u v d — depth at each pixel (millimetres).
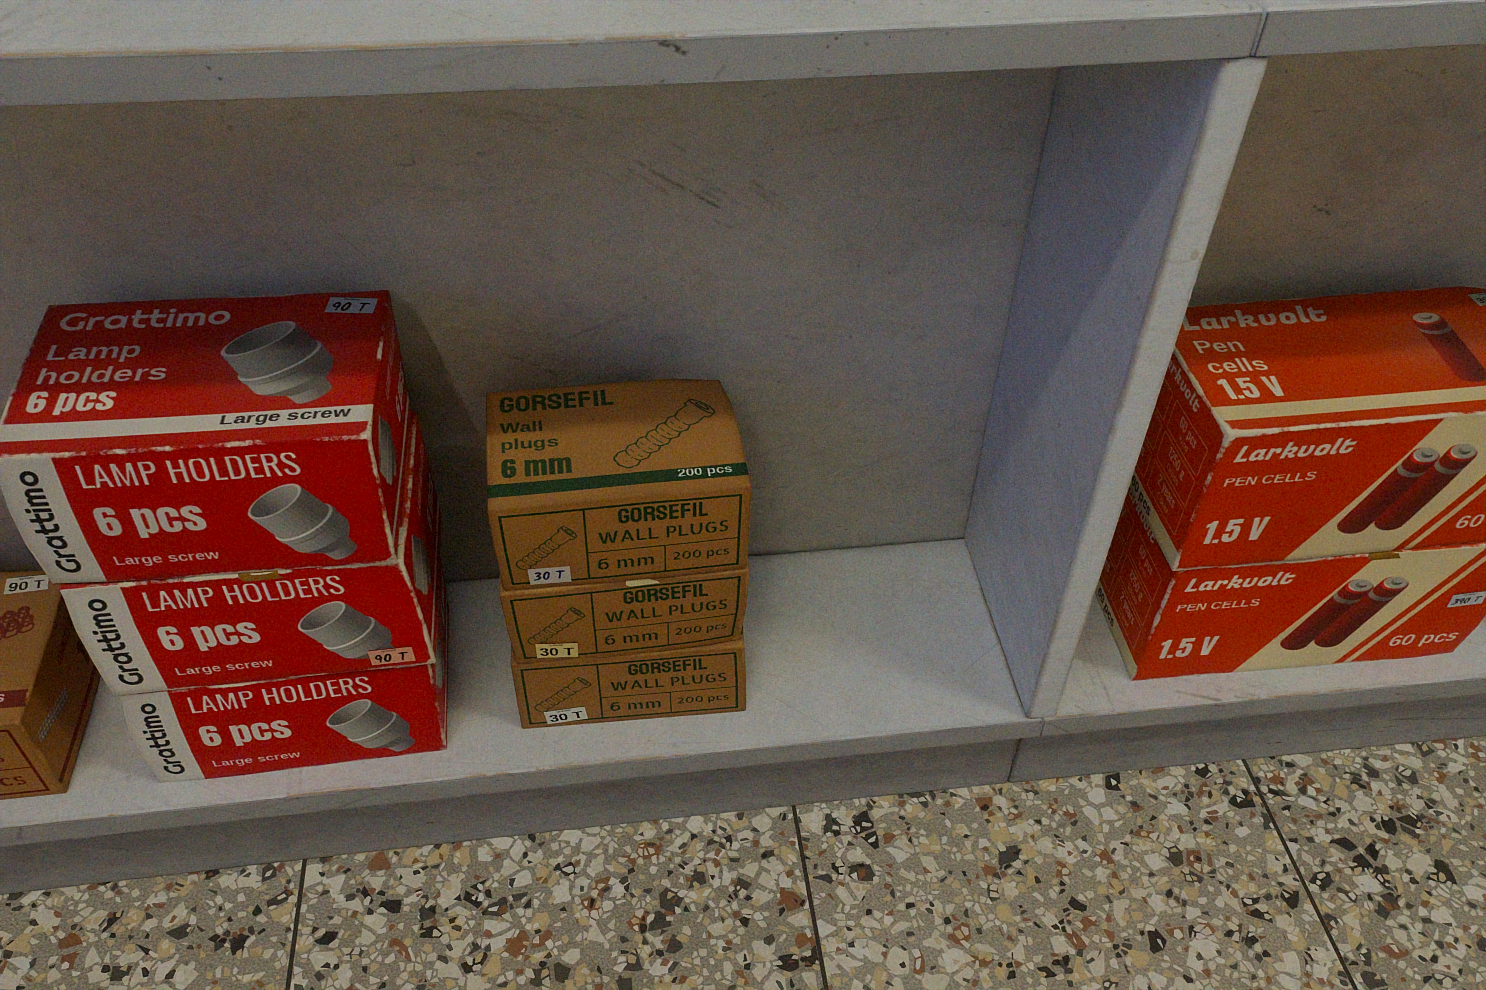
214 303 613
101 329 597
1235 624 738
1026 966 741
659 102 603
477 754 719
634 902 763
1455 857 799
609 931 750
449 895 764
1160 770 838
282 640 633
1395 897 779
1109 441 591
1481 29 466
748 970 735
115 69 410
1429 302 706
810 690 756
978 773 814
